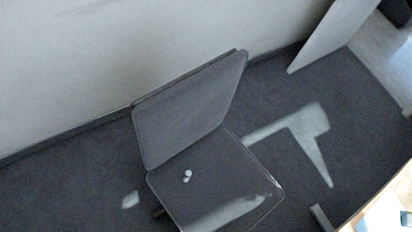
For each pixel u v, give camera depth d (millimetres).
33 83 990
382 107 1849
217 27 1291
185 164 984
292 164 1544
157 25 1071
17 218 1251
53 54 921
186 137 886
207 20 1203
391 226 677
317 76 1907
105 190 1368
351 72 1981
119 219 1308
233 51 725
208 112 848
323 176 1527
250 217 917
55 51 914
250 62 1839
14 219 1247
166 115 658
